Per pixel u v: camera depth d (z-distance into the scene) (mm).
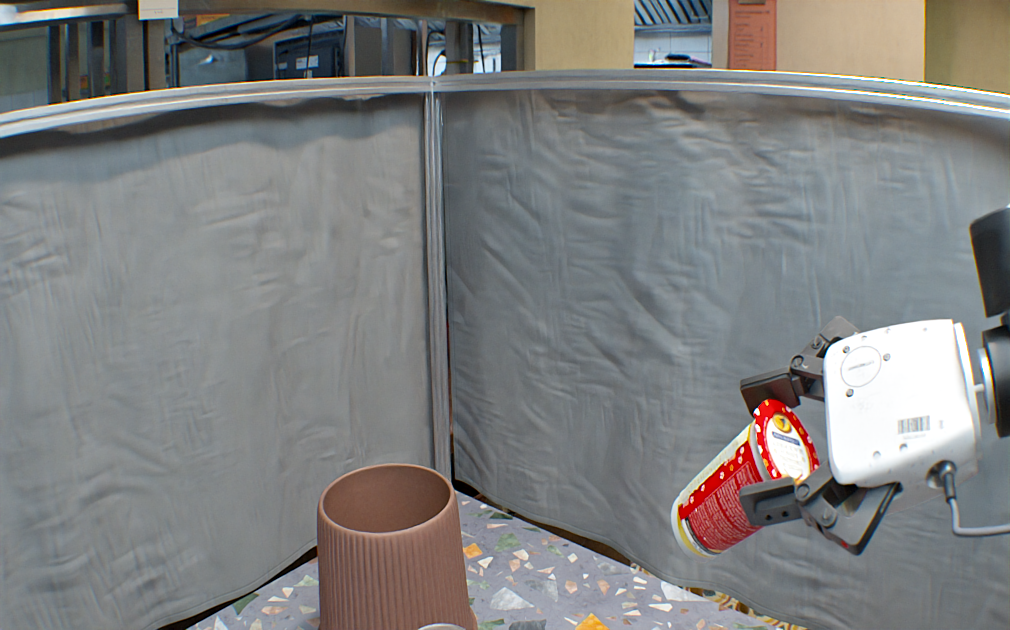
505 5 1874
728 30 3043
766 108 792
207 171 832
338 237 1014
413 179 1107
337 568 749
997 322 669
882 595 790
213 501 903
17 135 632
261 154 893
